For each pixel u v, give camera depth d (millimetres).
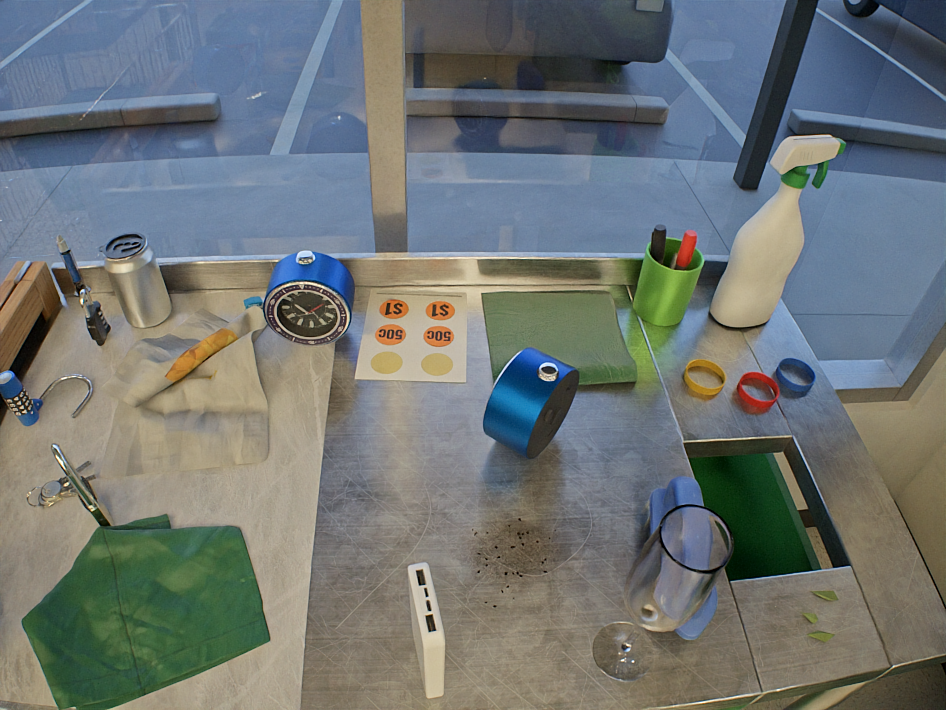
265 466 688
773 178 3091
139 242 768
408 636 566
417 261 889
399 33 727
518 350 827
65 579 555
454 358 819
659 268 822
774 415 775
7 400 664
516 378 653
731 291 851
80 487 562
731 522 972
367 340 835
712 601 562
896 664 547
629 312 902
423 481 687
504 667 549
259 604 574
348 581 601
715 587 573
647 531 654
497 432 670
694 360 823
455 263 896
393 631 568
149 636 540
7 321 736
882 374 1315
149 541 591
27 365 775
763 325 898
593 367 795
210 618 559
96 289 877
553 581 611
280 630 560
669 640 570
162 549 594
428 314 875
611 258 908
